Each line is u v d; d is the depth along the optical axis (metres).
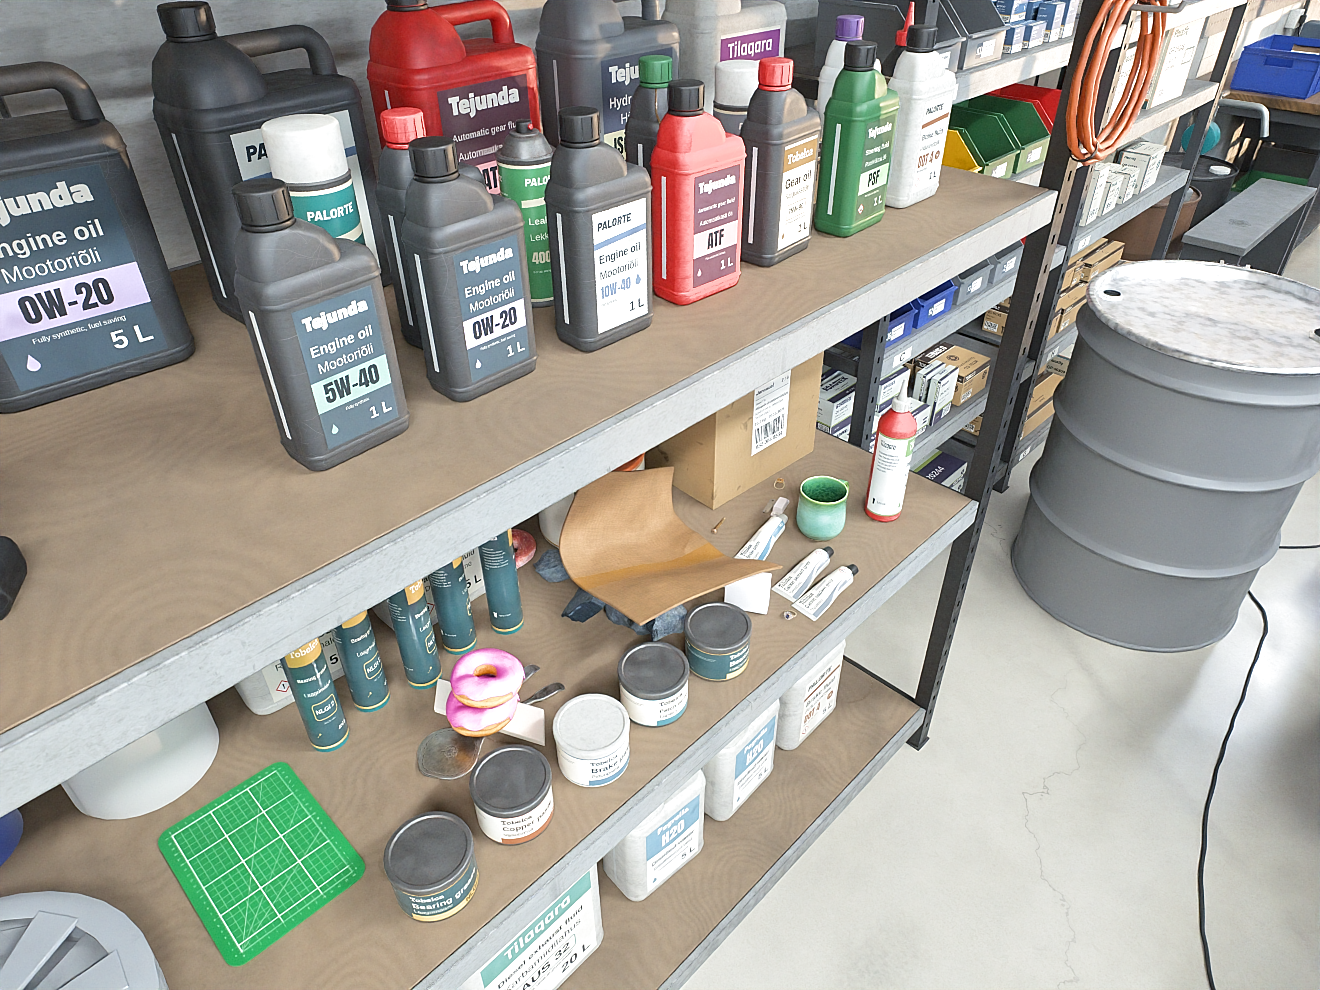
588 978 1.593
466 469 0.768
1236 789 2.061
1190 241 3.229
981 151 2.127
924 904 1.844
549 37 1.171
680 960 1.618
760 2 1.381
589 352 0.943
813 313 1.018
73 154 0.785
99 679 0.577
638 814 1.200
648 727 1.287
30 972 0.950
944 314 2.146
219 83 0.859
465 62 1.039
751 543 1.604
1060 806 2.028
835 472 1.803
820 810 1.866
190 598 0.639
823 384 2.238
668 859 1.696
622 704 1.299
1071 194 2.431
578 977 1.595
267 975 1.009
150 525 0.708
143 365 0.902
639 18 1.264
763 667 1.379
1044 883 1.879
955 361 2.509
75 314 0.841
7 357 0.819
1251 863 1.912
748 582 1.436
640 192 0.887
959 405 2.495
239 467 0.773
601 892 1.724
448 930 1.049
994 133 2.087
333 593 0.668
